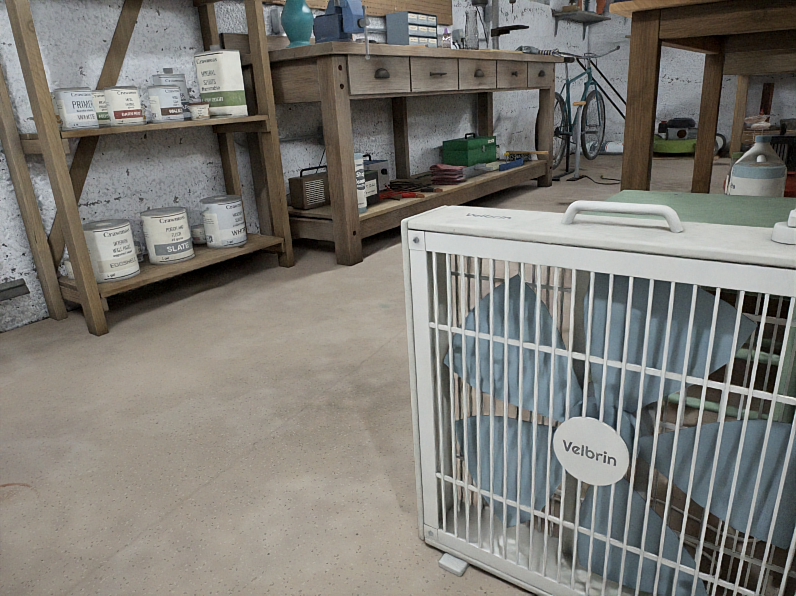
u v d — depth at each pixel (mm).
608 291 621
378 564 869
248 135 2581
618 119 6120
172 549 922
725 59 2214
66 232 1741
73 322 1987
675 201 1145
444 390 866
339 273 2365
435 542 875
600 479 665
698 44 1732
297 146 2904
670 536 665
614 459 645
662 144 5332
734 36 2034
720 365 592
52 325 1970
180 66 2312
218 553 908
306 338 1729
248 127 2336
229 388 1448
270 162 2350
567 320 1743
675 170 4597
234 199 2300
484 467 820
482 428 809
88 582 863
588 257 592
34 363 1667
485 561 823
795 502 580
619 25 5822
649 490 632
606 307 628
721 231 573
